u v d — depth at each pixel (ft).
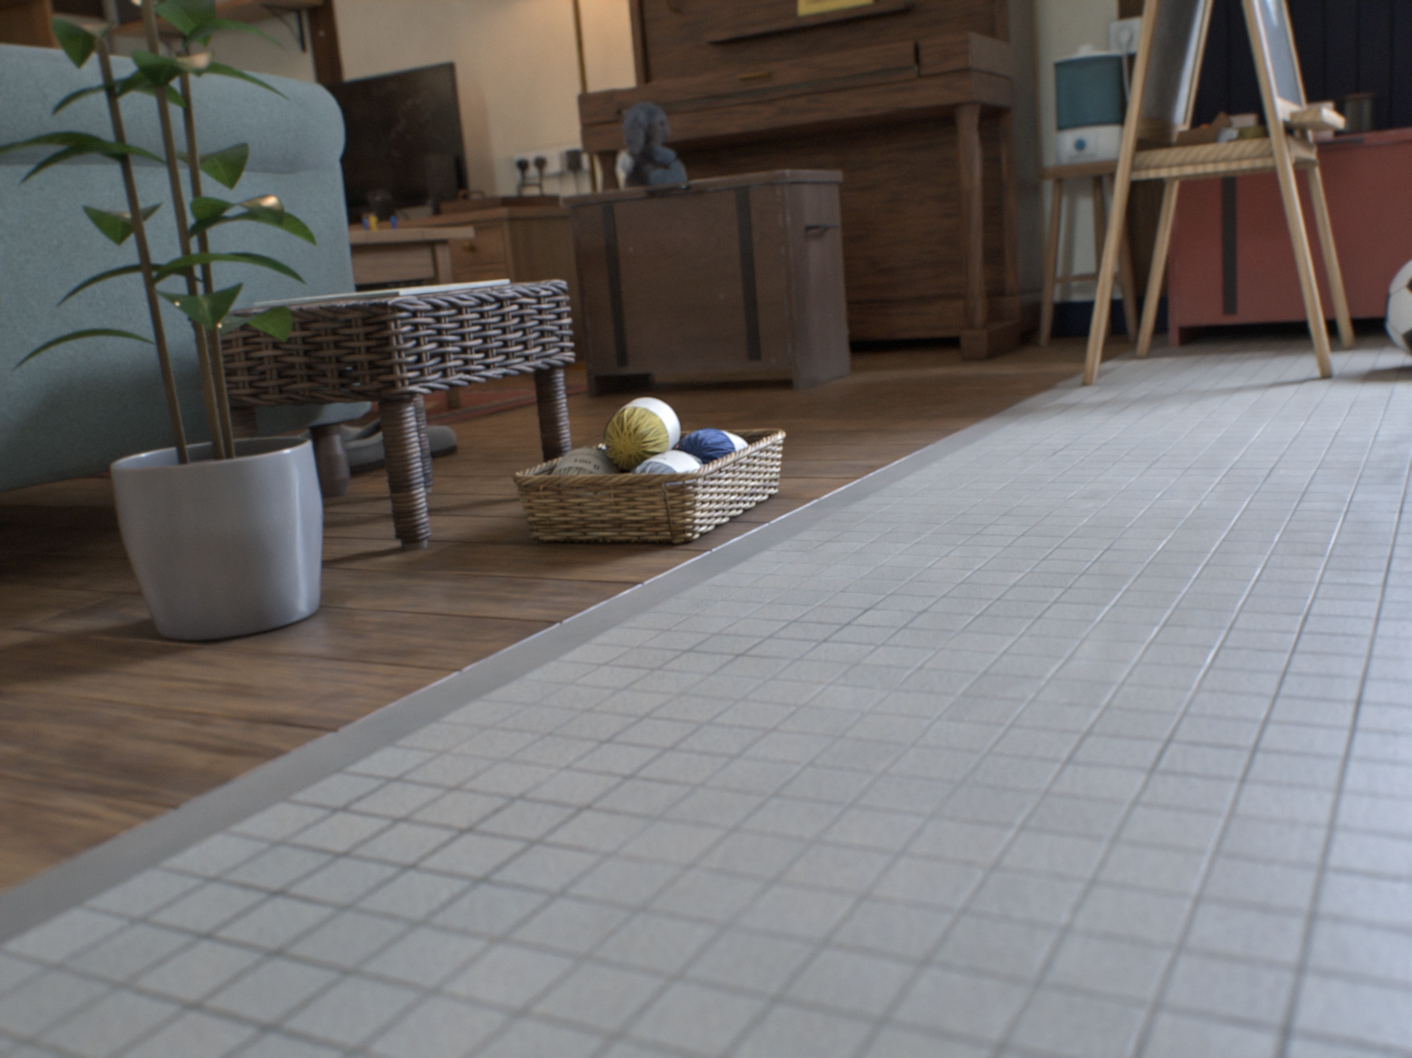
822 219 10.270
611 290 10.597
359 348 5.167
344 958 2.154
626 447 5.269
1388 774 2.497
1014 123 11.488
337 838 2.624
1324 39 10.992
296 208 6.455
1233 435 6.348
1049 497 5.287
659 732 3.054
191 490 4.050
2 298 5.165
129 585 5.150
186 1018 2.016
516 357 6.435
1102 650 3.359
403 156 14.552
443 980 2.061
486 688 3.488
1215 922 2.033
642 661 3.603
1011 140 11.477
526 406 10.543
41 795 2.998
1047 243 11.633
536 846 2.509
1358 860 2.184
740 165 12.794
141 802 2.918
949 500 5.401
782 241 9.820
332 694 3.552
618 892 2.298
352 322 5.148
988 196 11.739
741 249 9.982
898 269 12.273
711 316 10.231
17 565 5.759
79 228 5.439
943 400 8.628
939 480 5.856
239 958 2.184
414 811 2.724
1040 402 8.121
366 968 2.117
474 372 5.573
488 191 15.292
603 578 4.587
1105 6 11.762
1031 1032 1.797
